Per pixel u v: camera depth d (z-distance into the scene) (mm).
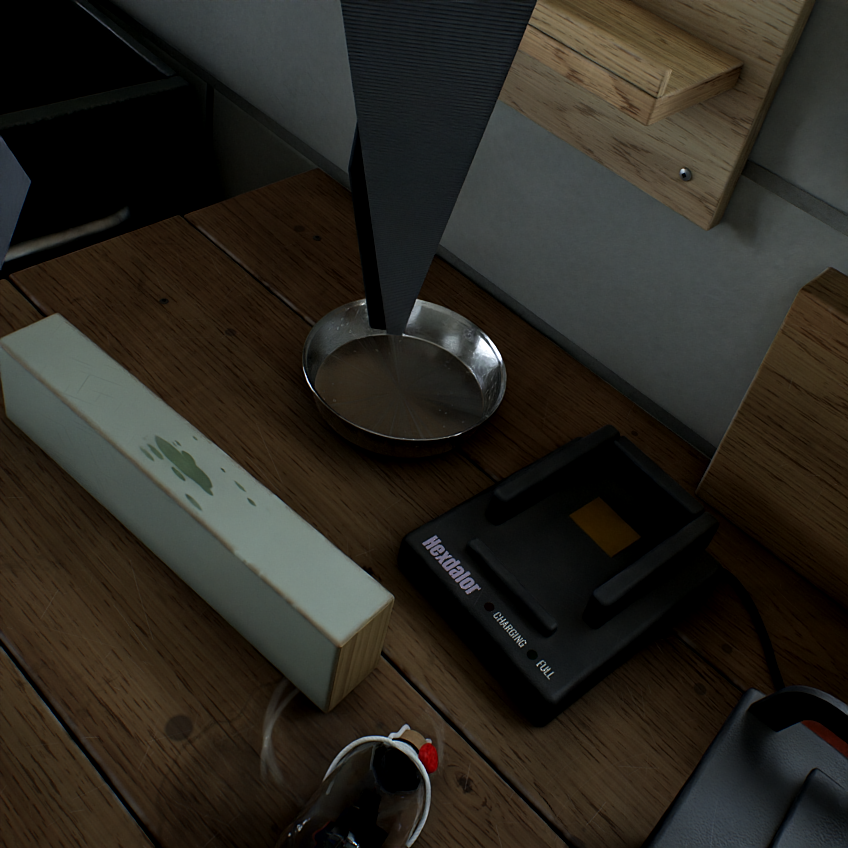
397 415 738
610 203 768
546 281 845
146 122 974
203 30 1032
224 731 553
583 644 605
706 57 621
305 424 729
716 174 672
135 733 542
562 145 778
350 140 944
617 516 684
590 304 822
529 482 654
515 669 587
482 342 780
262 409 731
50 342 643
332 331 767
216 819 518
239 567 559
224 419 717
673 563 641
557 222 811
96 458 616
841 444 654
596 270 803
